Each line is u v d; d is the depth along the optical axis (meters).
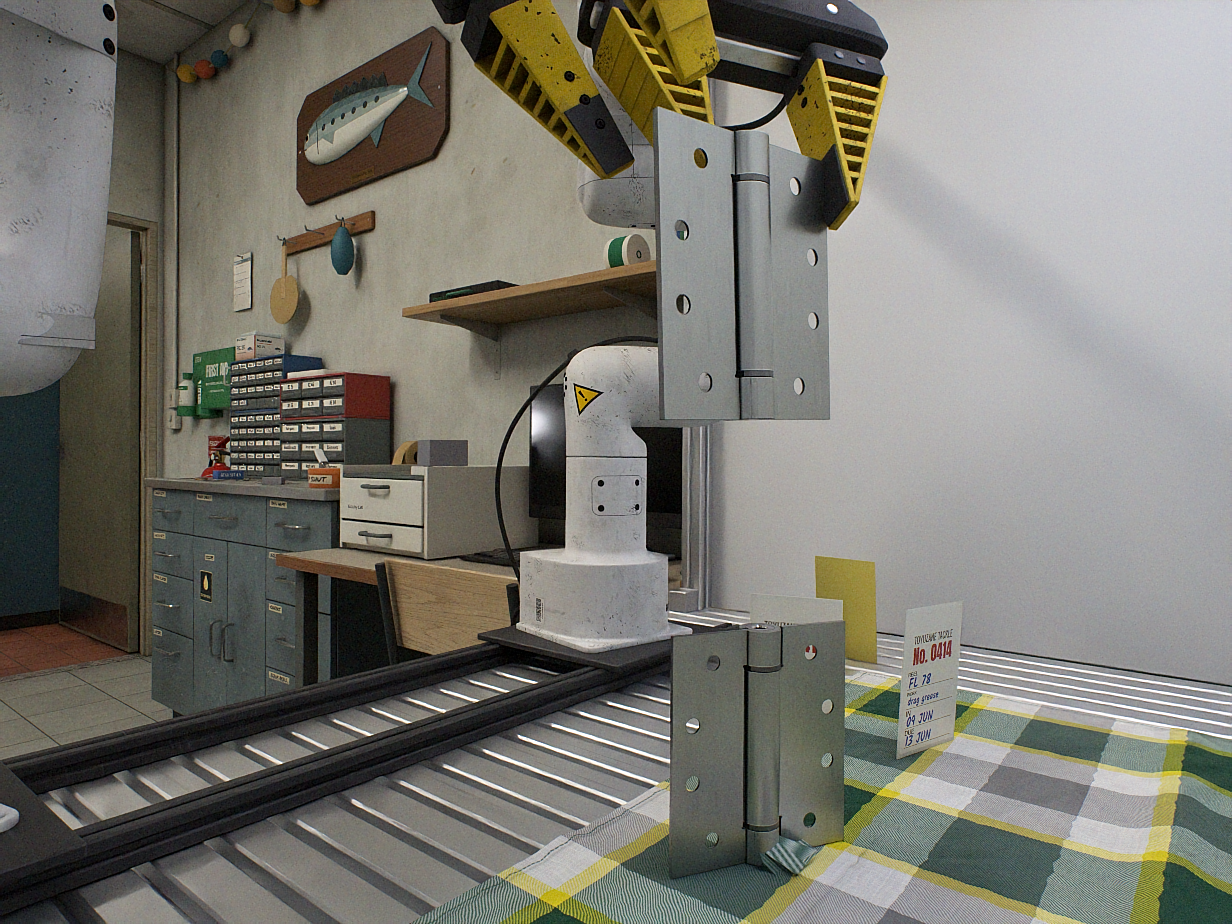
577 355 0.746
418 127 2.452
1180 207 0.704
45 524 4.384
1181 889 0.345
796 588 0.945
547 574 0.730
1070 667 0.738
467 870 0.379
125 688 3.220
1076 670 0.731
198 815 0.392
